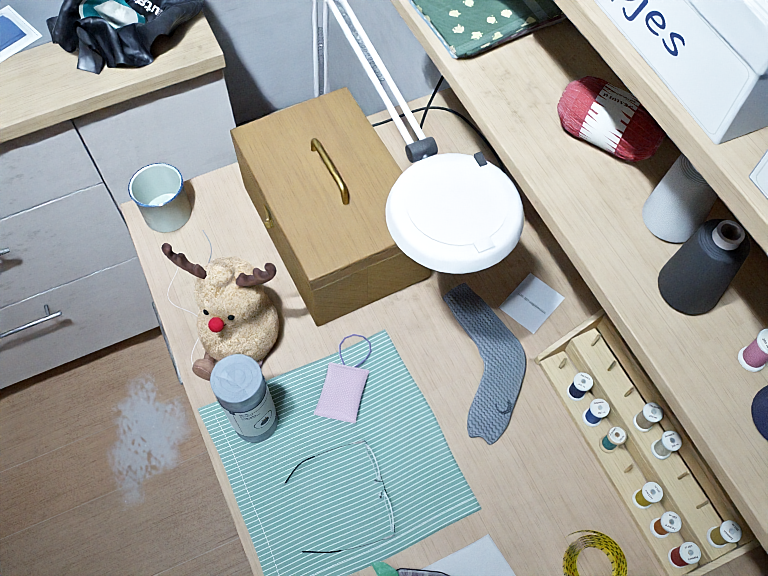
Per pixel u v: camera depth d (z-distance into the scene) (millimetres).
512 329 1111
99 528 1685
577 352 1042
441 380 1071
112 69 1166
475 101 869
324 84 1153
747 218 509
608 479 997
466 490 991
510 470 1007
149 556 1656
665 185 728
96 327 1707
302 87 2185
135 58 1169
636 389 1065
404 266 1077
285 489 991
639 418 966
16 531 1678
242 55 1981
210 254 1171
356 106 1128
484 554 952
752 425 676
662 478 948
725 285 684
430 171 809
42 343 1662
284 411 1045
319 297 1029
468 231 771
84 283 1550
